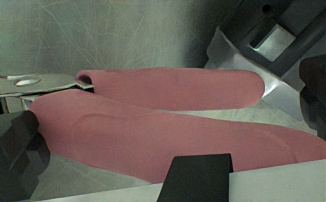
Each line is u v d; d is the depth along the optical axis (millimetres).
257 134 63
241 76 109
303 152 57
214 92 109
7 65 179
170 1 207
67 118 80
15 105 135
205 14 217
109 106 80
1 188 74
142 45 205
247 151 60
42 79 112
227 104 111
